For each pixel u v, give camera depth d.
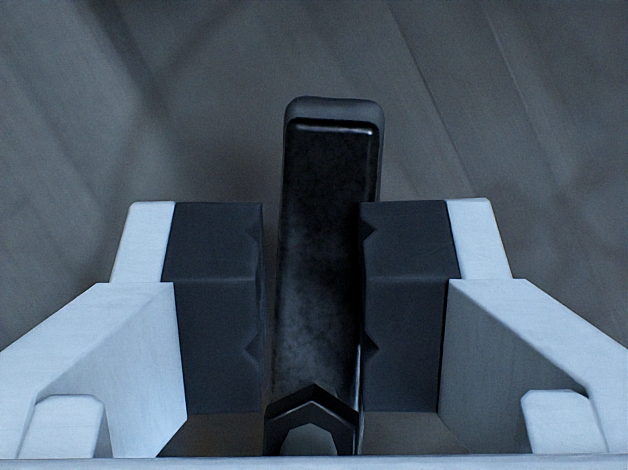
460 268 0.099
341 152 0.112
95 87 0.153
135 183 0.157
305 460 0.067
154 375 0.098
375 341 0.102
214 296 0.099
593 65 0.154
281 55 0.152
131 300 0.094
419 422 0.171
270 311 0.164
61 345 0.088
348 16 0.151
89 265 0.161
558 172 0.158
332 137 0.112
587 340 0.088
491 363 0.094
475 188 0.159
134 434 0.098
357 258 0.114
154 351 0.097
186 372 0.104
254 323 0.101
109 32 0.150
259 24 0.151
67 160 0.156
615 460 0.067
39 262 0.161
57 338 0.089
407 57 0.153
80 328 0.090
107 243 0.160
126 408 0.095
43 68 0.152
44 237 0.160
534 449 0.077
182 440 0.171
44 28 0.150
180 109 0.154
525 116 0.156
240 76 0.153
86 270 0.161
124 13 0.150
